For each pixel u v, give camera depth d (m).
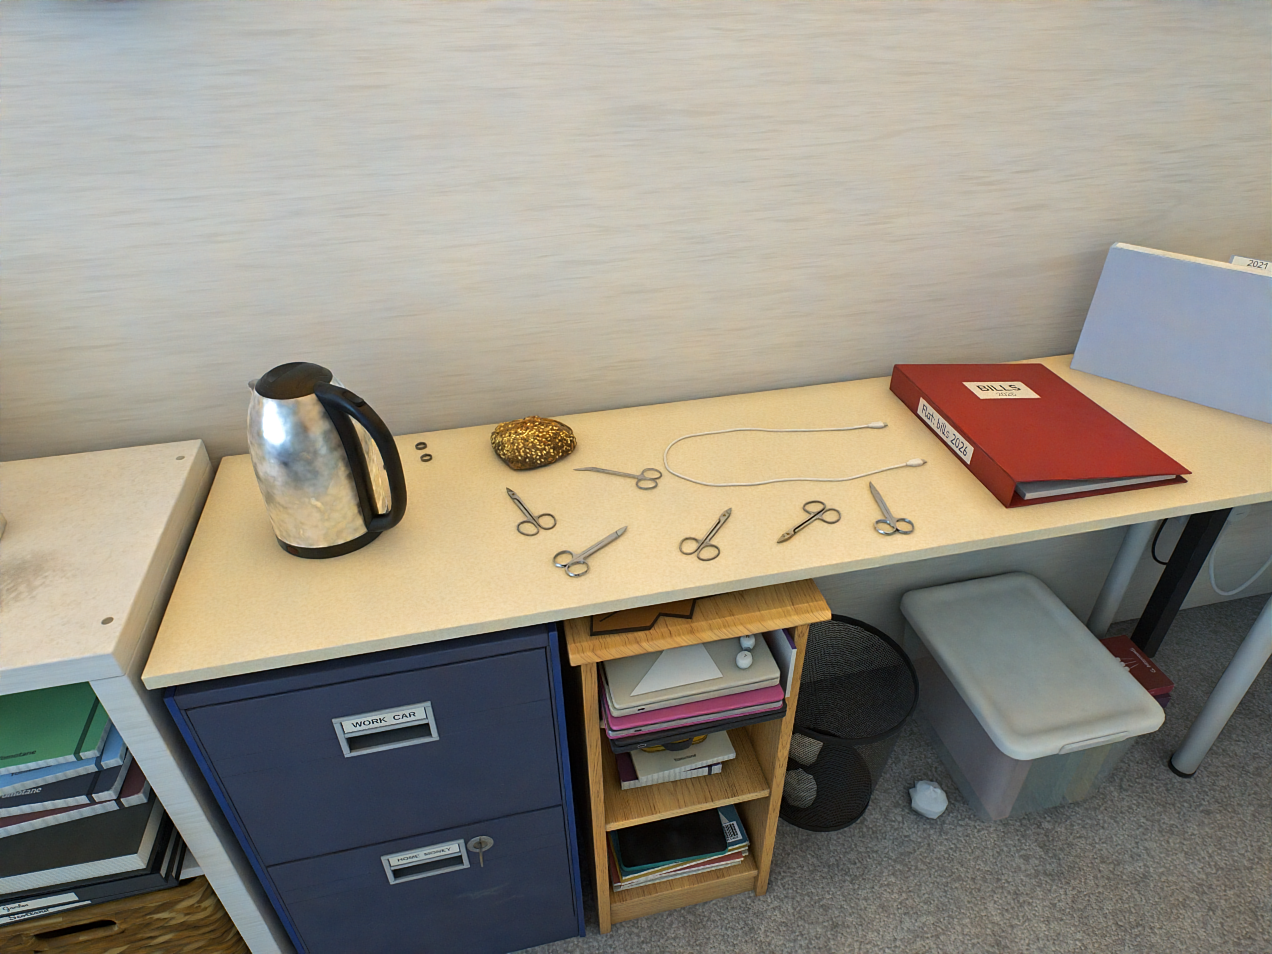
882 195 1.104
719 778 1.163
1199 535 1.520
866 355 1.249
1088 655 1.407
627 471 1.051
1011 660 1.399
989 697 1.332
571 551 0.911
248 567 0.898
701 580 0.876
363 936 1.113
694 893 1.283
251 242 0.953
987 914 1.288
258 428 0.829
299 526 0.881
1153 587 1.780
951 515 0.969
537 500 1.000
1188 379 1.183
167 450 1.027
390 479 0.853
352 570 0.893
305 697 0.836
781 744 1.083
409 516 0.974
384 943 1.135
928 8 0.979
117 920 0.973
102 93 0.838
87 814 0.878
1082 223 1.203
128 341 0.984
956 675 1.368
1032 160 1.126
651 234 1.060
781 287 1.148
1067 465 0.998
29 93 0.824
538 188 0.994
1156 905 1.298
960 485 1.021
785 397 1.213
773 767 1.119
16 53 0.804
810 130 1.030
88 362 0.987
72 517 0.911
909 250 1.162
